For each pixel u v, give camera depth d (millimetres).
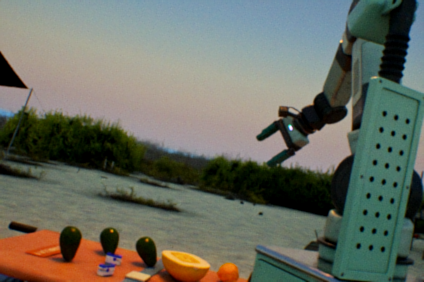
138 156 20184
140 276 1445
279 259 762
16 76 11801
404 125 698
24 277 1284
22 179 8542
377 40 765
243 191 18268
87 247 1737
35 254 1488
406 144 702
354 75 914
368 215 672
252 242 6497
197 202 11522
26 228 1881
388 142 684
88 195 8145
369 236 675
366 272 672
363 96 847
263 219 10544
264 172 18585
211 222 7884
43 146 16984
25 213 5125
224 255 5057
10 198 5979
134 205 8060
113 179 13633
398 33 691
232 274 1602
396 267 751
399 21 694
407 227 768
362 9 736
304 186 17668
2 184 7228
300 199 17627
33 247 1588
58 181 9574
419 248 11399
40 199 6444
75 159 17459
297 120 1259
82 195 7958
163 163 25124
